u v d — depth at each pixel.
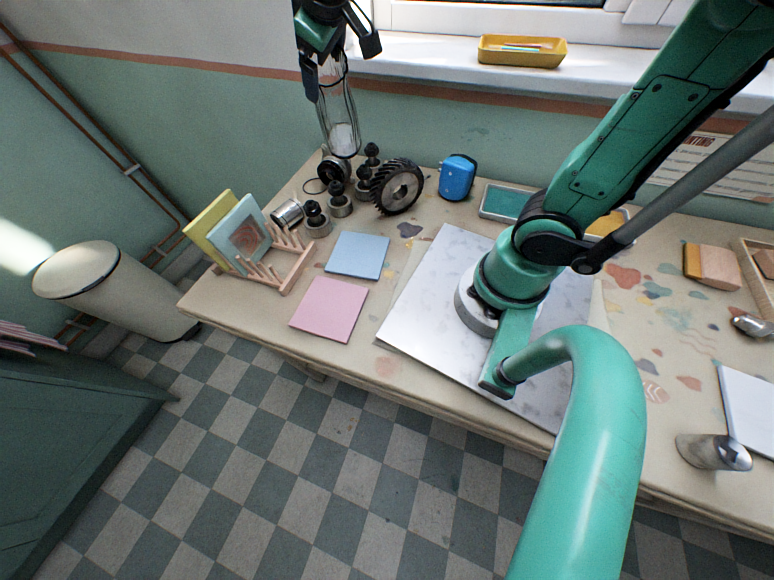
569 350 0.147
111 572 0.895
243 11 0.565
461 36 0.599
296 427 1.130
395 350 0.424
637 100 0.167
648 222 0.182
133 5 0.636
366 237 0.558
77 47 0.800
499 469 1.029
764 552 0.883
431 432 1.106
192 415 1.167
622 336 0.430
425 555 0.899
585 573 0.072
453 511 0.962
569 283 0.479
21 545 0.793
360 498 0.990
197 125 0.899
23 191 0.944
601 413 0.097
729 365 0.399
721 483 0.321
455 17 0.577
